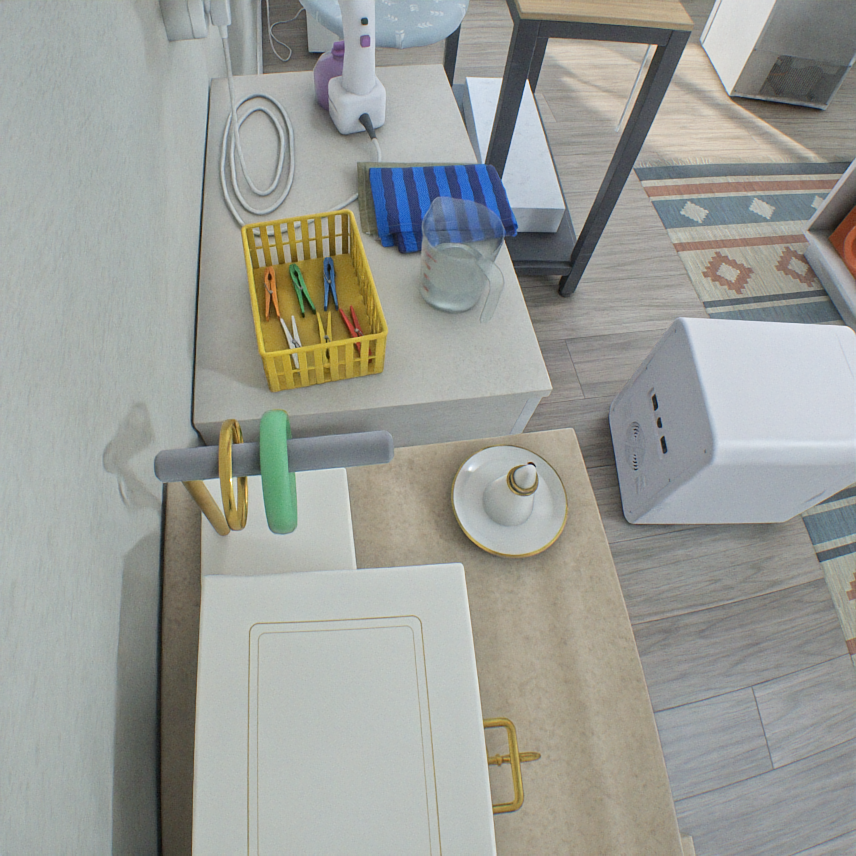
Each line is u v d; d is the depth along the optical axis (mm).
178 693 406
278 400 645
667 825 346
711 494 1188
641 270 1865
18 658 236
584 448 1526
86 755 281
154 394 507
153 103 584
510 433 757
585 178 2106
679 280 1842
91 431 357
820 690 1151
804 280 1837
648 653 1235
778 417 1062
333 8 1037
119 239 447
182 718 397
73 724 274
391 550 468
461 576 344
